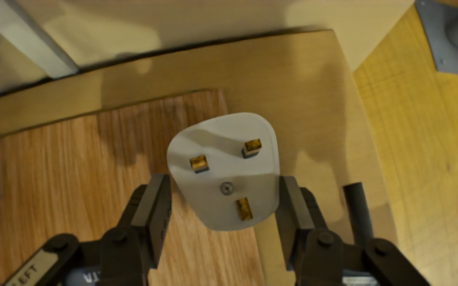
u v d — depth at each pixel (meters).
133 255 0.074
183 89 0.156
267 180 0.121
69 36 0.139
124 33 0.150
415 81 1.045
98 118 0.147
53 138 0.144
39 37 0.122
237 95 0.155
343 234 0.136
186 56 0.161
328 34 0.167
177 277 0.127
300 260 0.085
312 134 0.150
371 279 0.073
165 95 0.155
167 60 0.160
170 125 0.147
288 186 0.111
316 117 0.152
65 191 0.137
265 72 0.159
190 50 0.162
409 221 0.897
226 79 0.157
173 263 0.129
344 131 0.150
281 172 0.144
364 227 0.111
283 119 0.152
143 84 0.156
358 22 0.184
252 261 0.130
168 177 0.120
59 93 0.155
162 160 0.142
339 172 0.144
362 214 0.112
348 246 0.084
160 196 0.105
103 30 0.143
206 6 0.144
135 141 0.144
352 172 0.144
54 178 0.139
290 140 0.149
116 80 0.157
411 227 0.891
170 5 0.137
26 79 0.164
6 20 0.102
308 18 0.172
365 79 1.040
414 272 0.065
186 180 0.120
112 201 0.136
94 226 0.133
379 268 0.068
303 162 0.146
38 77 0.166
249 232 0.133
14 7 0.100
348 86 0.157
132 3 0.129
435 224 0.891
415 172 0.945
